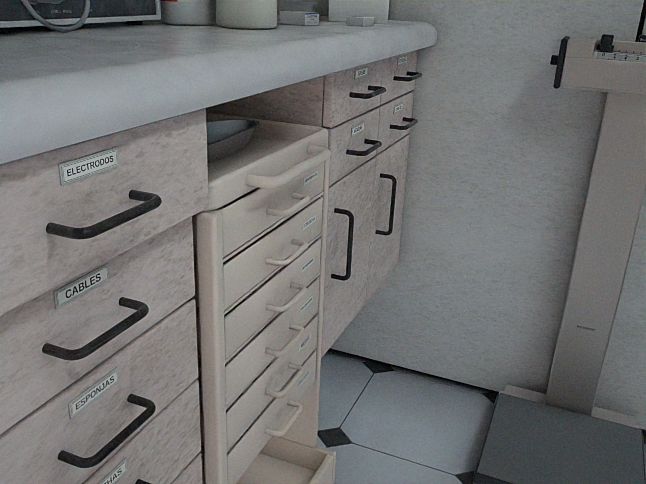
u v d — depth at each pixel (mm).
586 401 1464
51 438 562
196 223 727
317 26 1128
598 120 1350
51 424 559
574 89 1349
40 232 478
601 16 1285
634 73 1175
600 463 1314
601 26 1290
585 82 1212
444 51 1428
